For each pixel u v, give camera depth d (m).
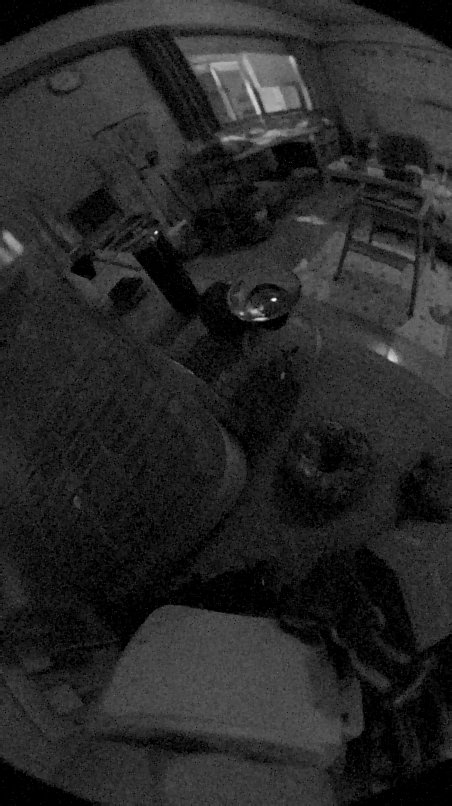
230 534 0.225
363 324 1.155
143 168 1.304
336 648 0.080
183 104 1.004
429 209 0.659
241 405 0.276
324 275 1.372
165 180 1.476
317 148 1.954
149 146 1.058
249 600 0.141
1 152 0.529
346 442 0.198
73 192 1.212
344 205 1.642
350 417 0.228
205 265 1.836
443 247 1.027
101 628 0.186
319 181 1.994
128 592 0.161
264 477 0.237
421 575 0.082
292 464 0.207
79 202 1.308
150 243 0.244
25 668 0.064
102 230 1.542
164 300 0.409
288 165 1.994
